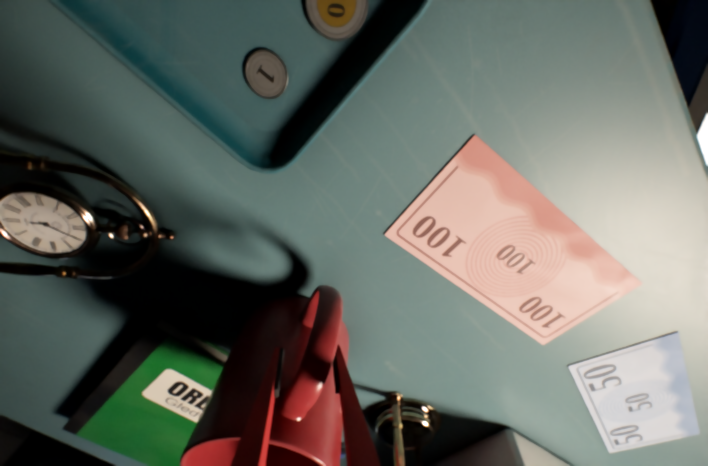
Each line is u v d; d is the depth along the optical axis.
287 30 0.137
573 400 0.264
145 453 0.331
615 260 0.190
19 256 0.219
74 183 0.186
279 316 0.203
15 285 0.233
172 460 0.335
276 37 0.139
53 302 0.240
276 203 0.185
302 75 0.146
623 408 0.264
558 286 0.203
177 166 0.177
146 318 0.243
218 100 0.153
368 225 0.189
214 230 0.198
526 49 0.139
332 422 0.167
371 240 0.194
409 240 0.192
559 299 0.208
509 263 0.196
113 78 0.155
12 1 0.141
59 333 0.259
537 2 0.130
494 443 0.287
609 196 0.171
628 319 0.215
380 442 0.317
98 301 0.237
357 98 0.153
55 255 0.188
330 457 0.154
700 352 0.226
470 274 0.202
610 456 0.305
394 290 0.214
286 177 0.176
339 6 0.130
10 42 0.150
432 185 0.173
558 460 0.301
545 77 0.144
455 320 0.225
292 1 0.132
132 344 0.261
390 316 0.227
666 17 0.824
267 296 0.224
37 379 0.296
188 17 0.137
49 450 1.506
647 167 0.162
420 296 0.215
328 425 0.163
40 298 0.239
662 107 0.147
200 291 0.225
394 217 0.185
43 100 0.163
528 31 0.135
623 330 0.220
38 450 1.479
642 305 0.208
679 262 0.189
